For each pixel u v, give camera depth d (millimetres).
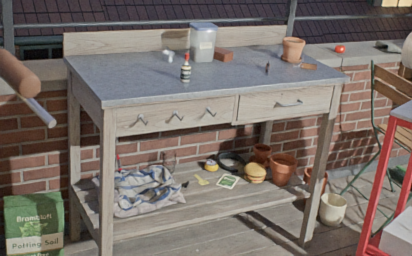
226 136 2861
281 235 2796
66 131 2411
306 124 3109
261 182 2650
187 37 2469
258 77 2228
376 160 3546
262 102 2208
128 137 2576
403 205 2604
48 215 2271
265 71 2310
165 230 2736
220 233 2759
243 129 2898
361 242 2355
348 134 3315
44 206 2253
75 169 2434
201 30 2267
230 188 2560
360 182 3402
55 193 2314
